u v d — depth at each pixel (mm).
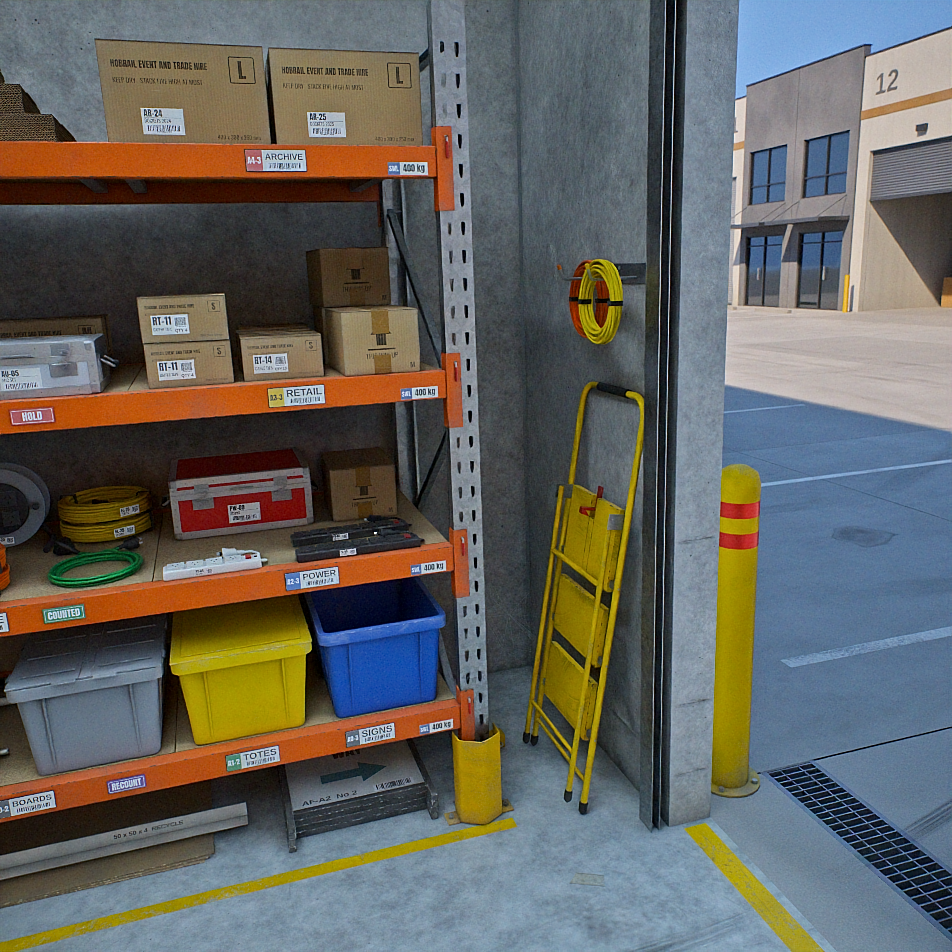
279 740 2519
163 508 3160
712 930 2273
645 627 2550
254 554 2458
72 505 2705
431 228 3243
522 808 2803
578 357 2964
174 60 2131
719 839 2623
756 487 2622
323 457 3004
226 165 2138
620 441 2723
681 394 2362
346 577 2471
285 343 2341
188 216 2973
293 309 3150
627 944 2236
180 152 2100
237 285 3071
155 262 2972
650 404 2378
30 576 2426
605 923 2308
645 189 2412
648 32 2313
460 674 2657
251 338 2311
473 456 2512
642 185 2425
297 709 2568
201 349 2269
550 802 2829
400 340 2393
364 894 2446
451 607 3615
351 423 3310
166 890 2493
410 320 2390
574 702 2830
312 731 2560
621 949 2220
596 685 2723
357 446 3337
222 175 2140
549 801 2835
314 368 2379
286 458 2931
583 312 2571
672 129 2180
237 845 2675
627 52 2430
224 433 3169
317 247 3129
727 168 2256
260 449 3223
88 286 2924
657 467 2434
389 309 2388
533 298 3308
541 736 3224
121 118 2123
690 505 2450
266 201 2920
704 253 2290
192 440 3139
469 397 2469
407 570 2526
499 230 3326
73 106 2798
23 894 2486
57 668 2380
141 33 2813
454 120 2286
